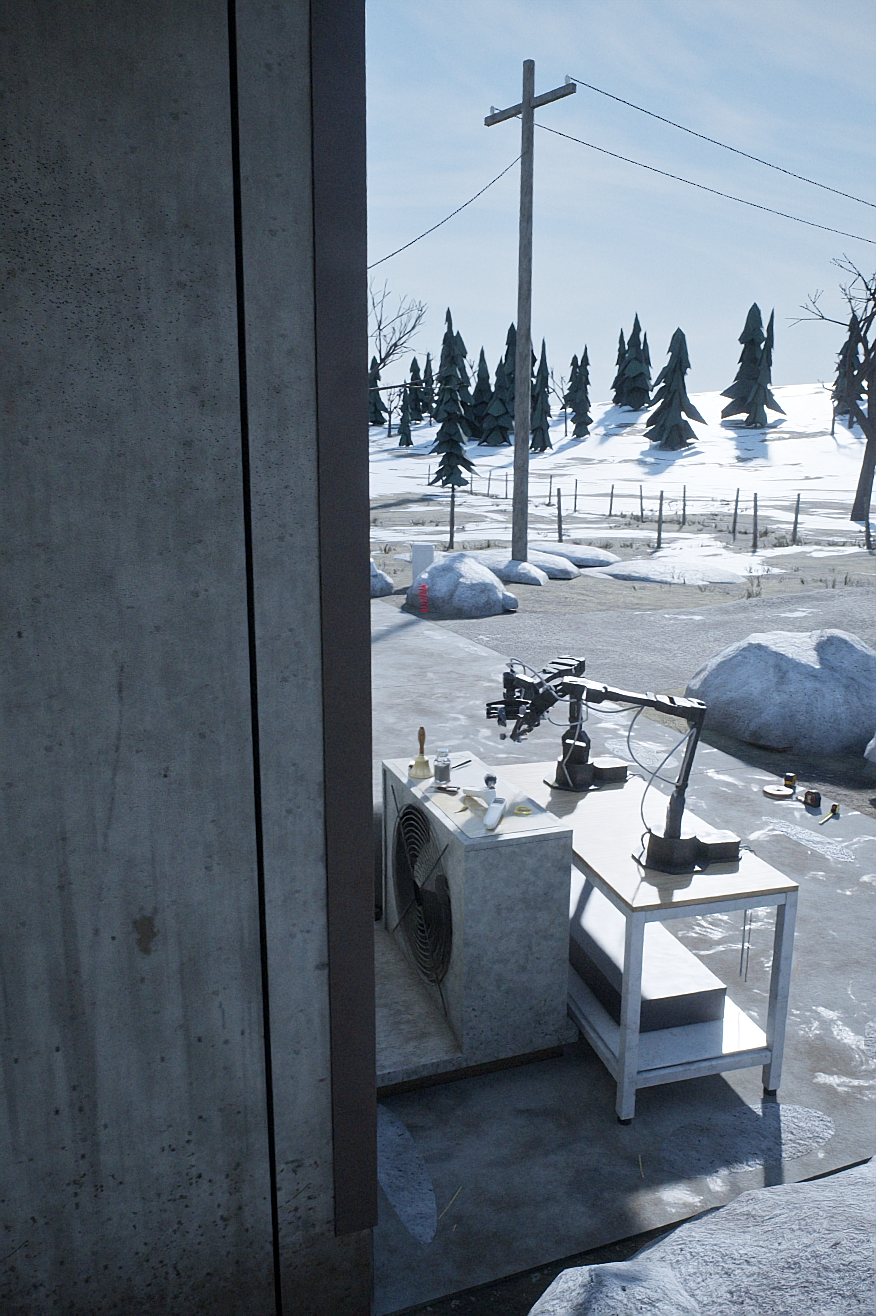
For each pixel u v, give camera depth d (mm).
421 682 7509
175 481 1377
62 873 1426
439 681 7549
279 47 1314
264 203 1347
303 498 1448
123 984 1493
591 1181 2155
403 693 7119
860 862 3983
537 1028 2481
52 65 1221
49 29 1212
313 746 1531
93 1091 1508
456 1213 2058
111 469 1342
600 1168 2197
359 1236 1747
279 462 1425
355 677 1529
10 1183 1488
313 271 1389
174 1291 1630
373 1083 1688
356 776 1562
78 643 1371
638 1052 2409
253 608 1466
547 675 2912
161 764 1448
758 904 2321
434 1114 2385
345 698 1529
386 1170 2183
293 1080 1634
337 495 1461
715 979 2579
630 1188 2133
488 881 2339
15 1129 1474
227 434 1390
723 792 4882
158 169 1290
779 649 6013
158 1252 1605
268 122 1328
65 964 1453
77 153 1251
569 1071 2563
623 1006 2295
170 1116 1565
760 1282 1372
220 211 1328
